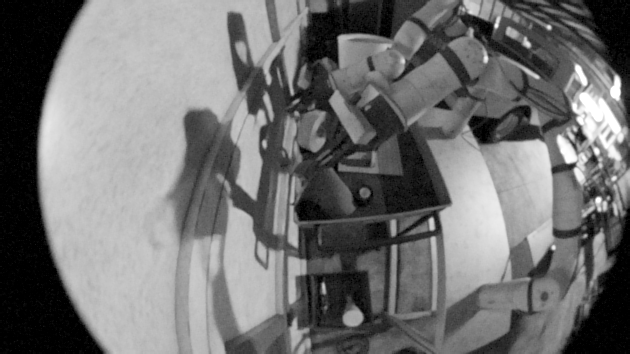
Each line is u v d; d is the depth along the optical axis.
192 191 0.233
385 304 0.919
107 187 0.073
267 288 0.468
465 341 0.250
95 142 0.057
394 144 0.653
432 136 0.743
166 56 0.148
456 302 0.345
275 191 0.716
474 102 0.541
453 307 0.337
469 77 0.193
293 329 0.604
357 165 0.286
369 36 0.646
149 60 0.118
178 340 0.088
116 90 0.077
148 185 0.140
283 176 0.825
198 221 0.207
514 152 1.687
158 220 0.149
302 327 0.765
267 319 0.394
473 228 0.482
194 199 0.225
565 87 0.700
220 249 0.249
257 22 0.471
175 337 0.088
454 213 0.524
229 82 0.356
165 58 0.147
